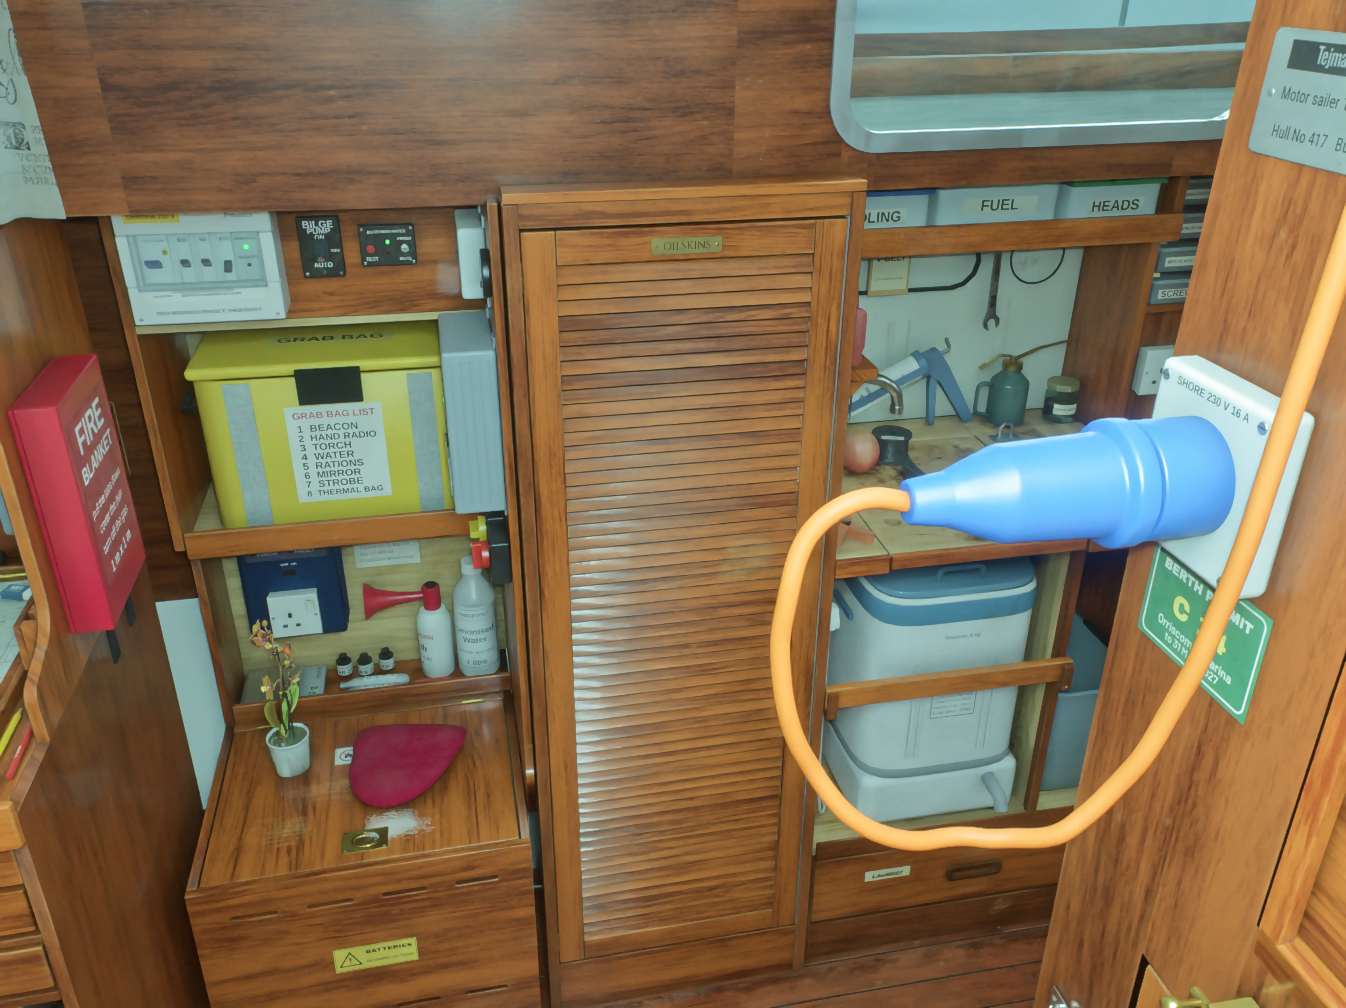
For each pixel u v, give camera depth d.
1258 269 0.549
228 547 1.823
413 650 2.238
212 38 1.288
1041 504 0.532
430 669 2.178
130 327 1.640
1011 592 1.879
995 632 1.907
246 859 1.763
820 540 1.712
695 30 1.392
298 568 2.040
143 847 1.619
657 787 1.871
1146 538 0.558
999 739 2.029
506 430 1.545
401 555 2.135
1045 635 1.979
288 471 1.828
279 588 2.050
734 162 1.474
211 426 1.778
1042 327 2.221
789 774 1.913
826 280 1.524
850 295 1.534
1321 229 0.509
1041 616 1.987
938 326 2.172
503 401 1.525
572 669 1.723
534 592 1.640
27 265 1.372
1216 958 0.630
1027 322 2.209
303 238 1.626
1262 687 0.572
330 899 1.756
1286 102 0.522
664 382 1.543
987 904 2.198
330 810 1.860
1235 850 0.605
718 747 1.862
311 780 1.926
